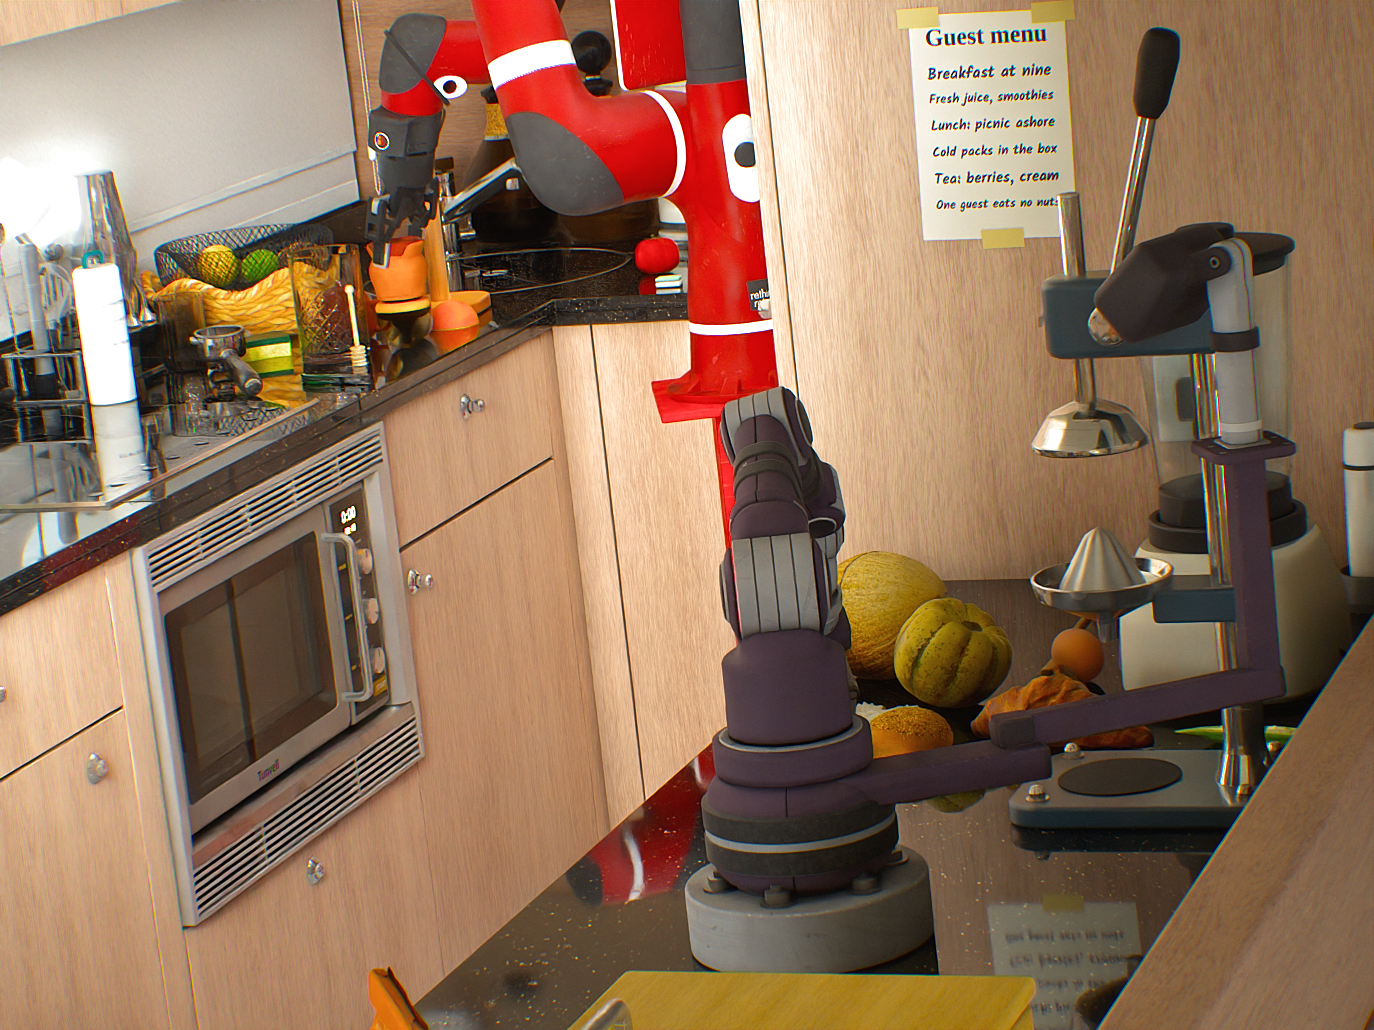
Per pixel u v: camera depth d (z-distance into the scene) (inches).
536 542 220.89
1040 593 114.67
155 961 177.37
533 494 220.66
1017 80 141.09
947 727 123.47
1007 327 143.46
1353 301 138.96
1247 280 105.90
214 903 182.20
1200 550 124.74
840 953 103.98
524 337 218.62
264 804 187.20
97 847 172.62
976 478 145.26
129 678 175.78
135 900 175.76
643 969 106.33
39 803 167.97
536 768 220.01
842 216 144.56
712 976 84.38
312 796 191.85
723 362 193.13
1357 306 138.95
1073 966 102.85
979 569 146.08
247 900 186.12
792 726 104.26
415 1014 81.08
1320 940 97.76
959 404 144.79
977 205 142.71
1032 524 144.96
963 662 126.95
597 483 225.24
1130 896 107.97
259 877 186.15
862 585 131.39
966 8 141.10
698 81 191.41
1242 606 107.70
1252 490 106.93
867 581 131.39
